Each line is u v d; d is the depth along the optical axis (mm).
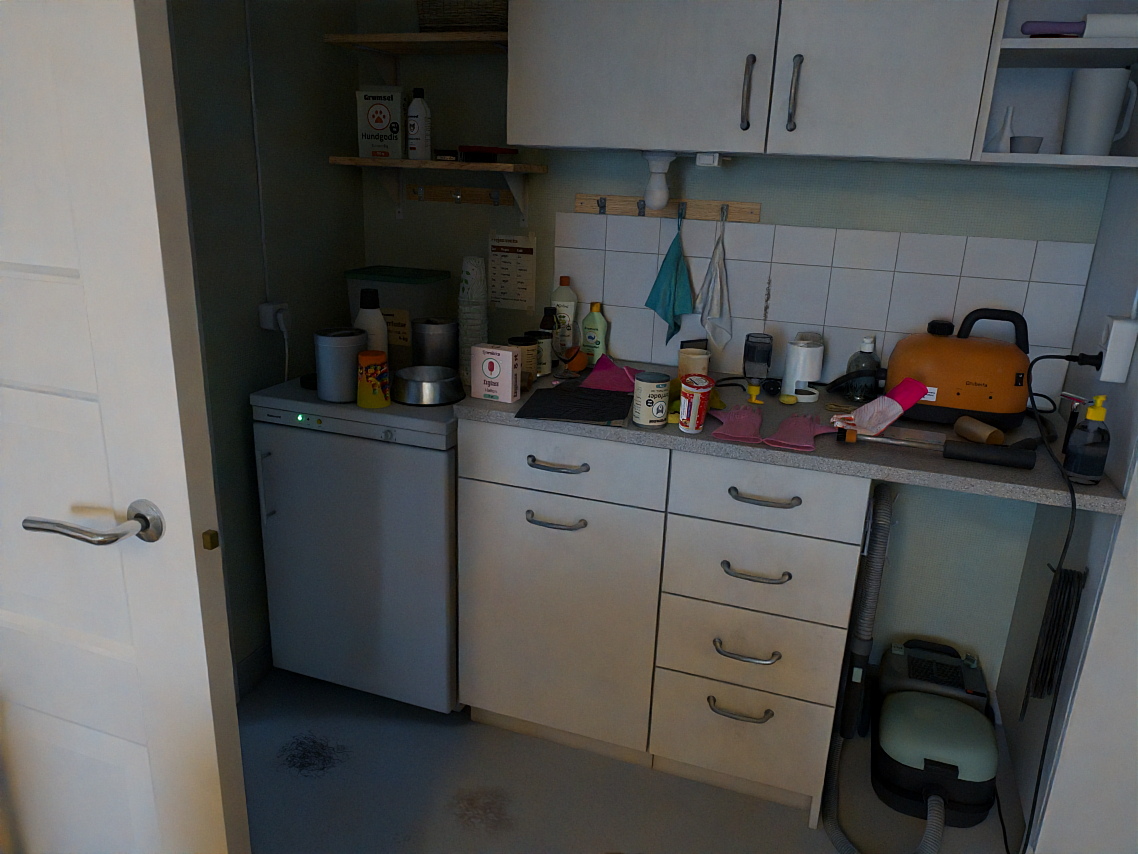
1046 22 1561
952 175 1932
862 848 1818
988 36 1541
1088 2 1743
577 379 2089
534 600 1928
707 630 1797
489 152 2116
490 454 1860
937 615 2228
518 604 1946
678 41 1725
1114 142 1754
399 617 2066
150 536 918
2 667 1091
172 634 960
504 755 2059
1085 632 1560
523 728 2133
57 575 1008
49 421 942
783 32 1654
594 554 1840
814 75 1657
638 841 1812
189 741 1002
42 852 1189
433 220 2409
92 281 853
